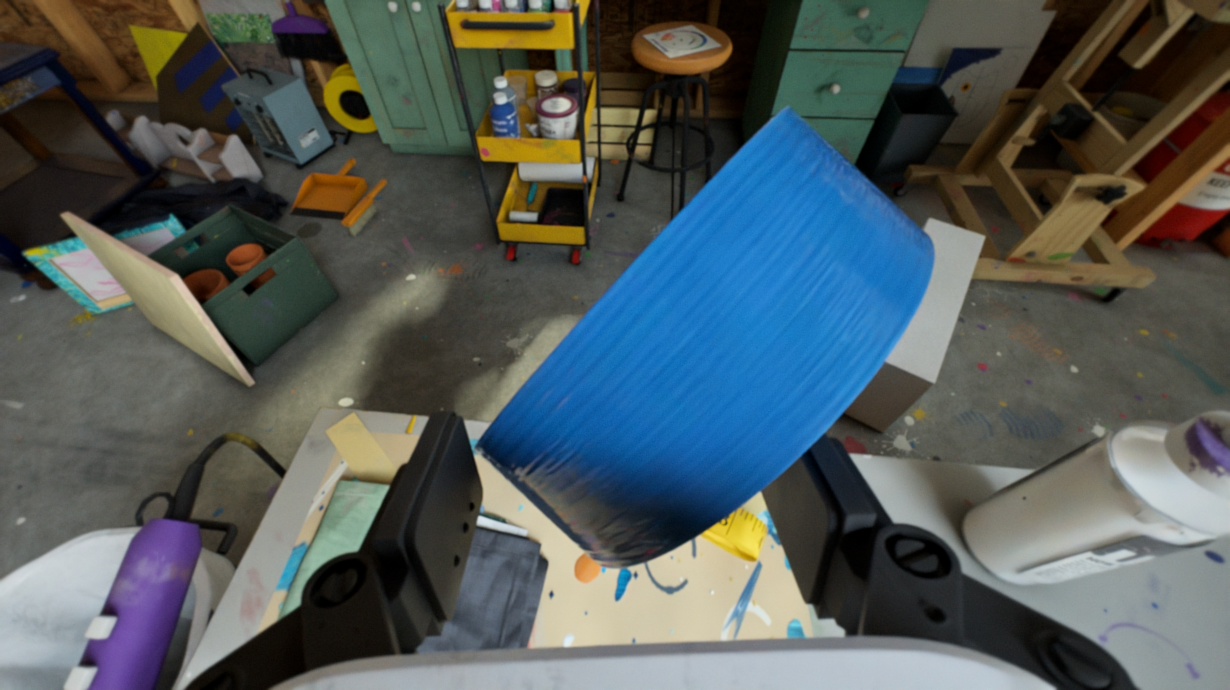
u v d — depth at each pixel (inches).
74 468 50.59
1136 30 75.47
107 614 11.04
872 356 3.54
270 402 54.74
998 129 63.05
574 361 3.67
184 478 12.63
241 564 12.18
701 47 57.11
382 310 62.65
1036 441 49.21
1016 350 55.97
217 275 58.98
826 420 3.48
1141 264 63.53
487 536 12.02
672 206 74.68
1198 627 10.77
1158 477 8.30
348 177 77.79
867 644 2.15
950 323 46.21
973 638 2.81
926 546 3.18
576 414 3.81
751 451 3.54
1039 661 2.68
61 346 60.62
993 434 49.81
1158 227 63.34
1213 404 51.10
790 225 3.63
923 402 52.27
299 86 76.97
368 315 62.20
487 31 43.65
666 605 11.33
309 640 2.91
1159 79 75.75
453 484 4.35
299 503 13.08
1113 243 59.47
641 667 2.10
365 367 57.28
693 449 3.62
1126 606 11.05
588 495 4.16
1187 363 54.23
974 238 53.18
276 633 3.19
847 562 3.28
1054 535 9.66
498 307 62.36
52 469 50.60
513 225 61.81
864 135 66.71
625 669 2.10
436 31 66.66
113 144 70.70
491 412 53.12
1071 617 10.96
